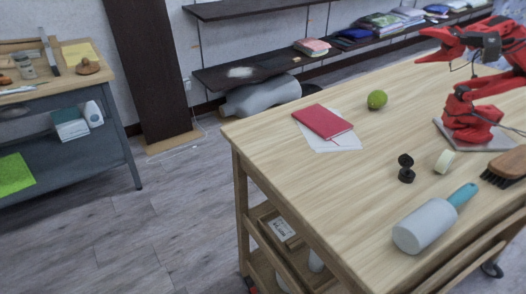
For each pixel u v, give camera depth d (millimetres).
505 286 1416
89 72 1414
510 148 794
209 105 2541
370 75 1159
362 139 848
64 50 1636
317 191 696
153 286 1406
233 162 966
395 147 819
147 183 1920
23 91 1288
